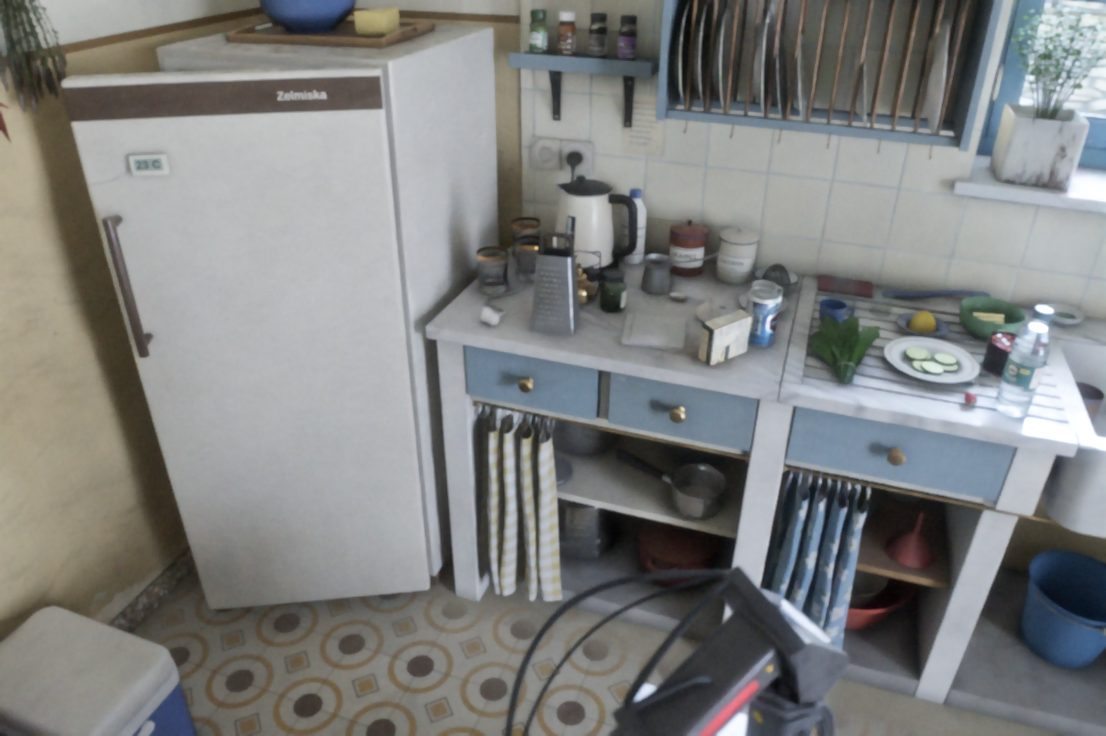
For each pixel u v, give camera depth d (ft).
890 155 6.082
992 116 6.427
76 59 5.486
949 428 4.898
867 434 5.200
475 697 6.431
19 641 5.445
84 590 6.379
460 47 5.924
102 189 4.996
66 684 5.153
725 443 5.599
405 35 5.785
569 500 7.226
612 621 7.128
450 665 6.701
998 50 5.510
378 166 5.191
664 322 5.916
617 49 6.397
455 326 5.895
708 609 6.999
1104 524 4.859
